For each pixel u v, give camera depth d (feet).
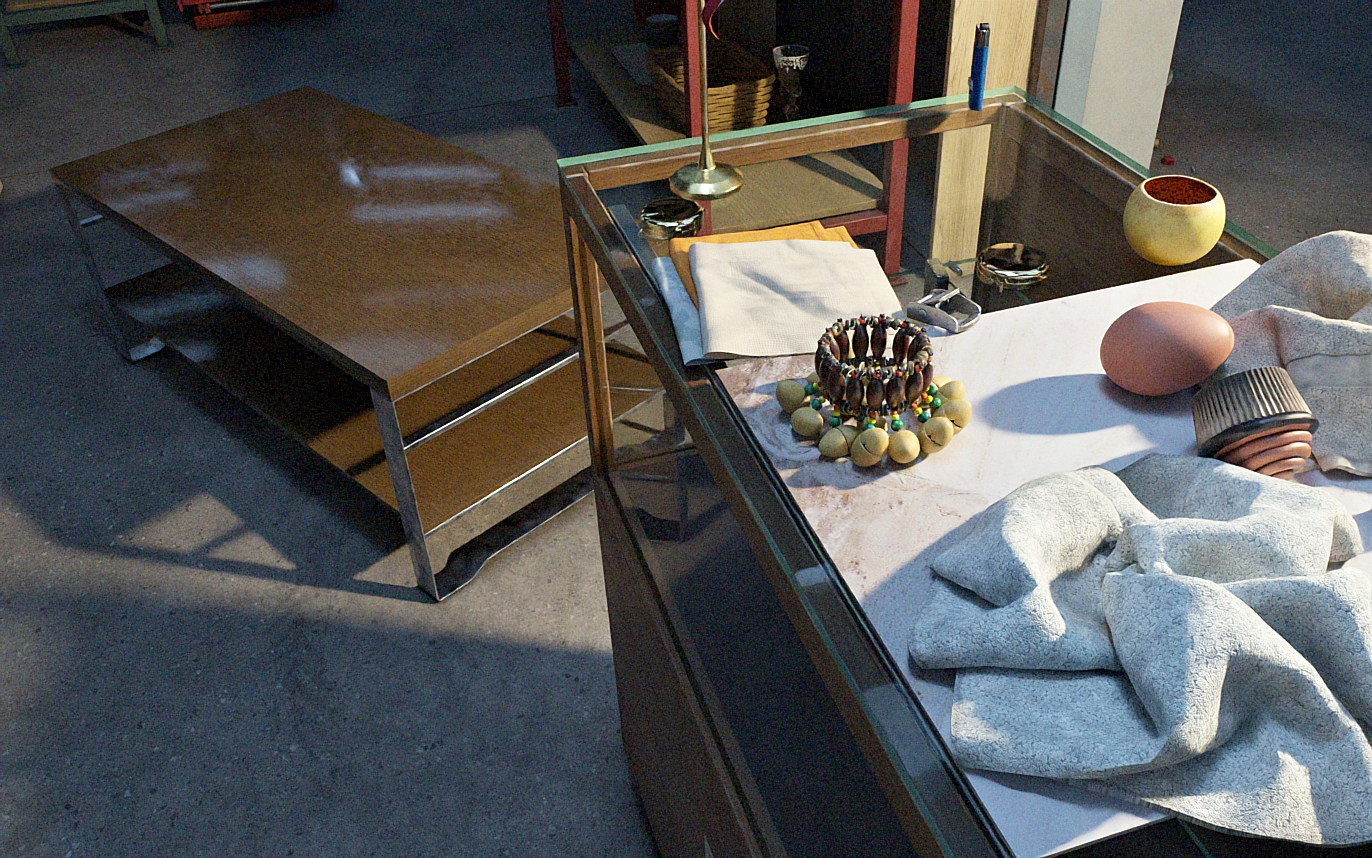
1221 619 1.683
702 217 3.208
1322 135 11.045
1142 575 1.809
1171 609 1.730
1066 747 1.687
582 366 4.043
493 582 6.586
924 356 2.297
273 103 8.629
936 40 9.525
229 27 15.112
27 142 12.191
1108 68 8.548
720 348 2.651
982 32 3.676
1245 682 1.704
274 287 6.364
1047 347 2.660
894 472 2.319
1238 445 2.156
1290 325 2.368
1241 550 1.864
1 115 12.860
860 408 2.335
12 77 13.867
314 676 6.072
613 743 5.650
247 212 7.141
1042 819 1.672
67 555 6.915
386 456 6.003
